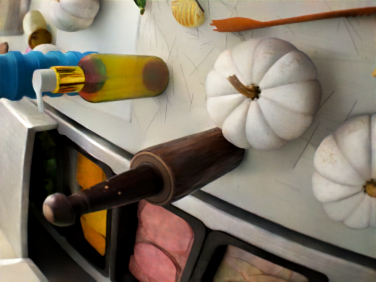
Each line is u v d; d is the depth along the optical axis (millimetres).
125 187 189
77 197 167
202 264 321
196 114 335
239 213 302
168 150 222
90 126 481
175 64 349
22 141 482
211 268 336
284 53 207
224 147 265
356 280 185
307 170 250
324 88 235
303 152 252
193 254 330
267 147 224
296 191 257
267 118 214
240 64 222
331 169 175
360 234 204
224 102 231
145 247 444
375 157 153
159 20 360
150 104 382
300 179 255
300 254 236
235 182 306
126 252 473
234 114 225
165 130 368
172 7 327
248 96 216
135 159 231
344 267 199
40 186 695
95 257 546
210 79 247
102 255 552
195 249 328
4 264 443
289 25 252
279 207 270
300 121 206
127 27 400
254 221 286
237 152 279
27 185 495
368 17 197
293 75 198
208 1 310
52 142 618
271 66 207
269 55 206
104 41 437
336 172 170
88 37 466
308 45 242
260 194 285
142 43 383
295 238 252
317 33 234
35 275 459
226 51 247
